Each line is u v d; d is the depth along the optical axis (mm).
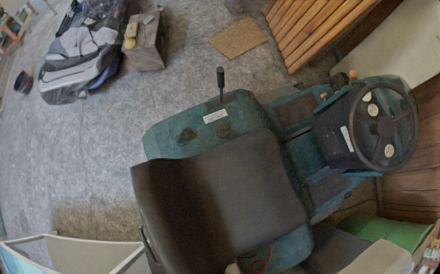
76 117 1513
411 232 554
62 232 1236
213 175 669
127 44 1219
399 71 819
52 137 1464
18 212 1228
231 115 842
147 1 1874
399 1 626
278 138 1137
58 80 1228
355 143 535
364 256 541
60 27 1373
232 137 818
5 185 1294
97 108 1532
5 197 1251
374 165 498
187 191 603
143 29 1282
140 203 401
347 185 1062
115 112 1521
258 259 689
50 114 1526
